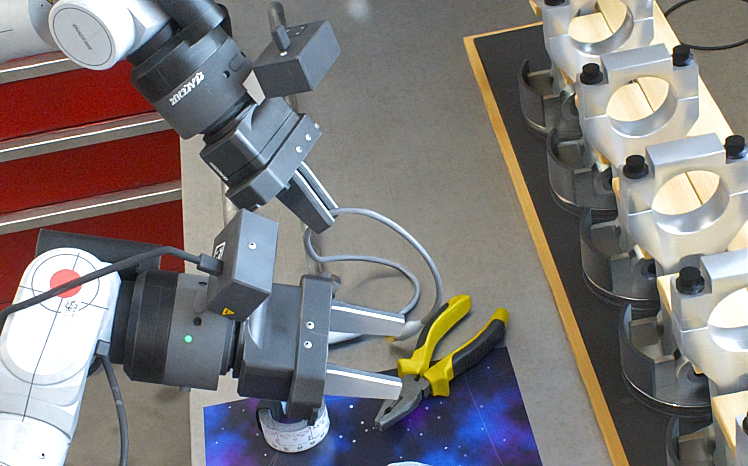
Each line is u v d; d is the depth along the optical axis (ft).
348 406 4.201
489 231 4.743
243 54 3.977
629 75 3.864
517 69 5.370
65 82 8.368
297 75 3.733
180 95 3.866
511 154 4.992
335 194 5.034
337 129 5.350
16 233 8.976
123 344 3.553
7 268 9.132
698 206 3.890
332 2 6.103
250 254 3.370
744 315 3.539
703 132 4.145
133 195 8.842
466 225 4.786
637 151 4.022
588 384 4.079
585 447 3.950
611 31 4.649
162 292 3.549
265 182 3.906
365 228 4.858
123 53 3.812
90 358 3.439
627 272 4.229
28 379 3.355
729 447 3.486
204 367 3.547
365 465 4.011
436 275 4.131
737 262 3.177
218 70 3.870
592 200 4.566
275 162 3.937
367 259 4.650
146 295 3.536
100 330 3.489
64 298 3.451
